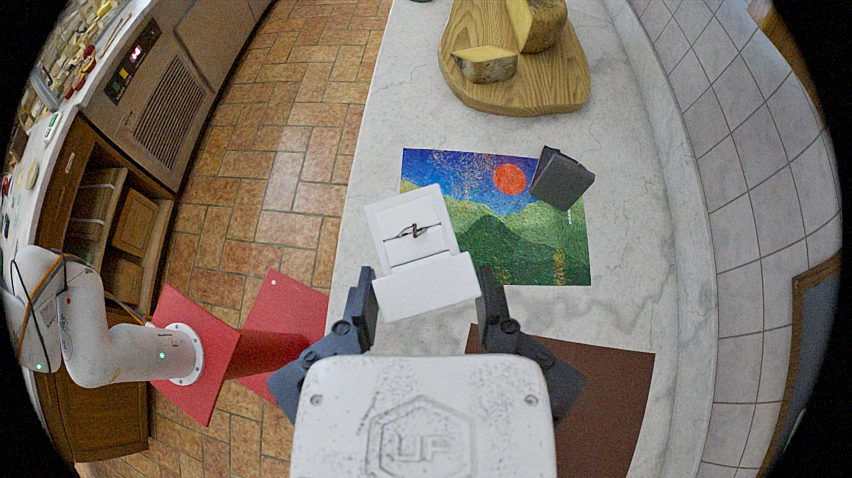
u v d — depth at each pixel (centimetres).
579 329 44.9
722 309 36.0
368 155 51.8
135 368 34.1
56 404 42.7
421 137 53.1
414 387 12.0
